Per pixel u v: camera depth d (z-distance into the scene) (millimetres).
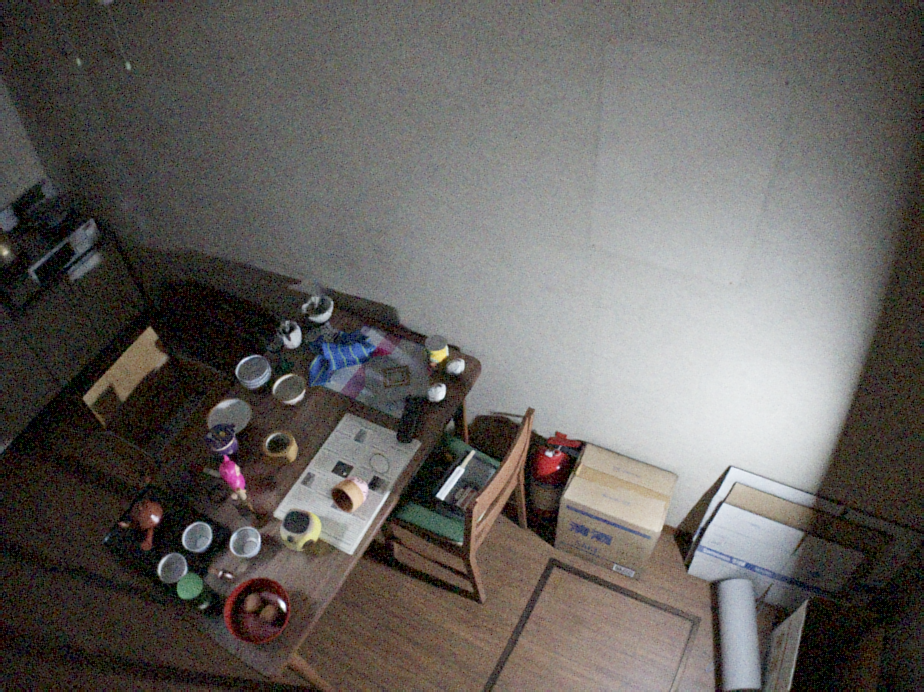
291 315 2656
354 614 2227
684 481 2097
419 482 2122
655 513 1979
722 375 1677
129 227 2909
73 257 2860
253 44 1669
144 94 2088
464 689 2010
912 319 1249
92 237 2933
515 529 2443
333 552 1668
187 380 2420
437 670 2064
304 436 1954
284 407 2041
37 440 2873
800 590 2012
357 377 2114
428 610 2227
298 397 2000
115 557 1663
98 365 3234
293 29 1565
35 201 3008
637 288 1623
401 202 1840
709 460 1953
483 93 1439
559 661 2059
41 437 2886
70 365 3023
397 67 1502
